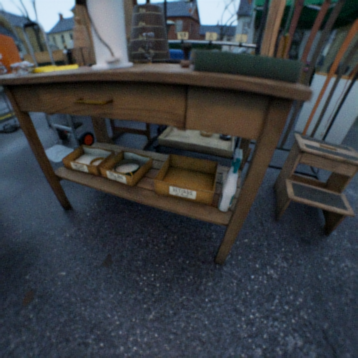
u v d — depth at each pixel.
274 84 0.295
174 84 0.387
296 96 0.292
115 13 0.373
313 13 4.563
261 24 0.903
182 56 1.918
